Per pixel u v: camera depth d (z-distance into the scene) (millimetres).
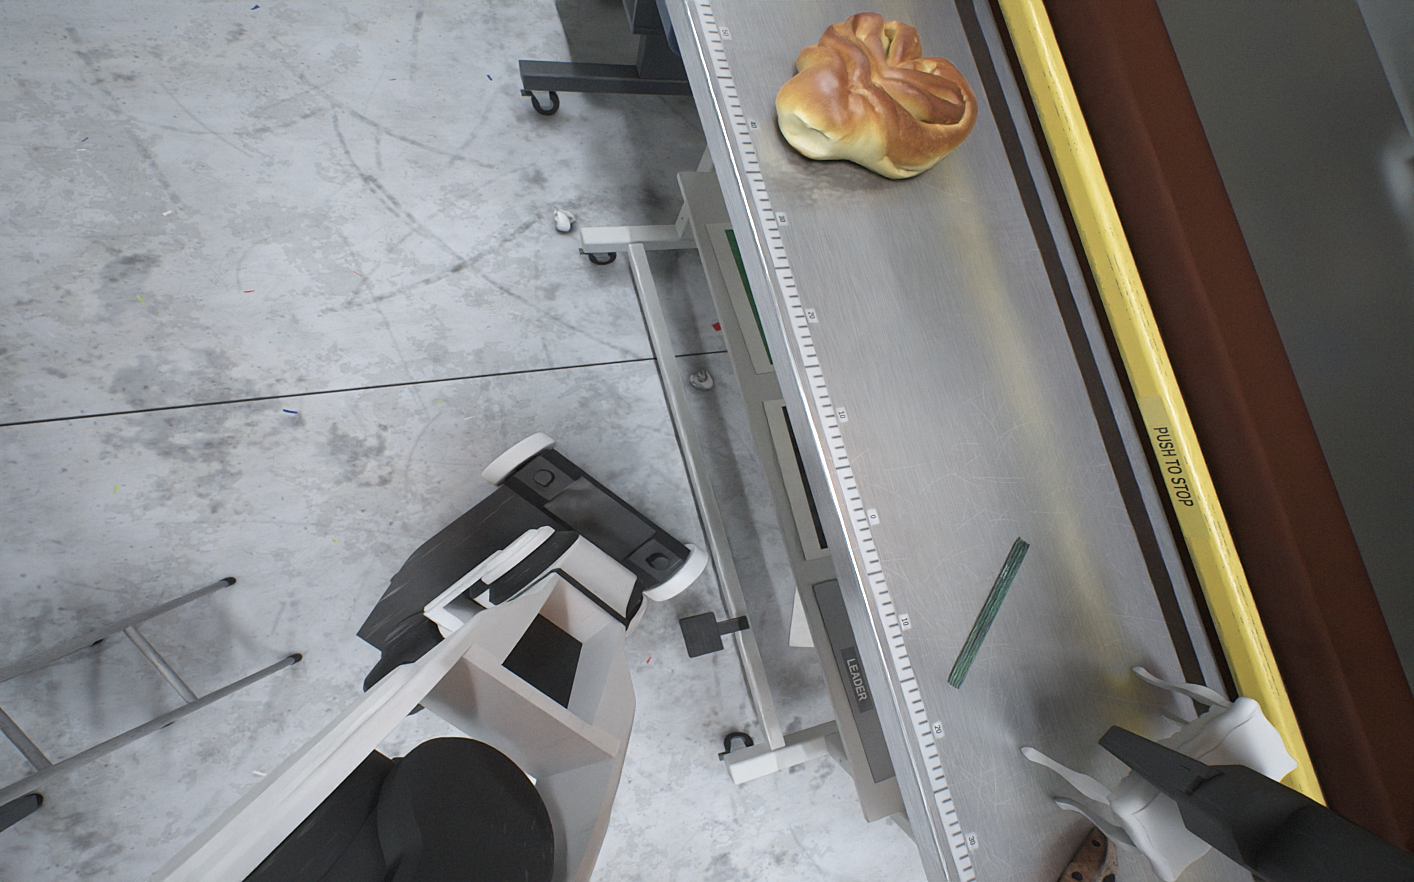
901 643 301
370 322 1093
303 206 1092
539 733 288
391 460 1067
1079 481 350
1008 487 335
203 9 1097
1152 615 350
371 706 224
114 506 945
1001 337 351
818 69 296
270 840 170
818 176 331
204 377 1007
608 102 1297
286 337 1051
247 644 965
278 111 1106
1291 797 207
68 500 930
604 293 1226
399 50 1187
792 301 315
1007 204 368
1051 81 326
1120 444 363
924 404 328
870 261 333
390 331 1100
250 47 1110
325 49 1147
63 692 893
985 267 356
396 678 243
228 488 992
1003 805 303
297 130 1110
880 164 329
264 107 1100
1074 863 307
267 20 1126
